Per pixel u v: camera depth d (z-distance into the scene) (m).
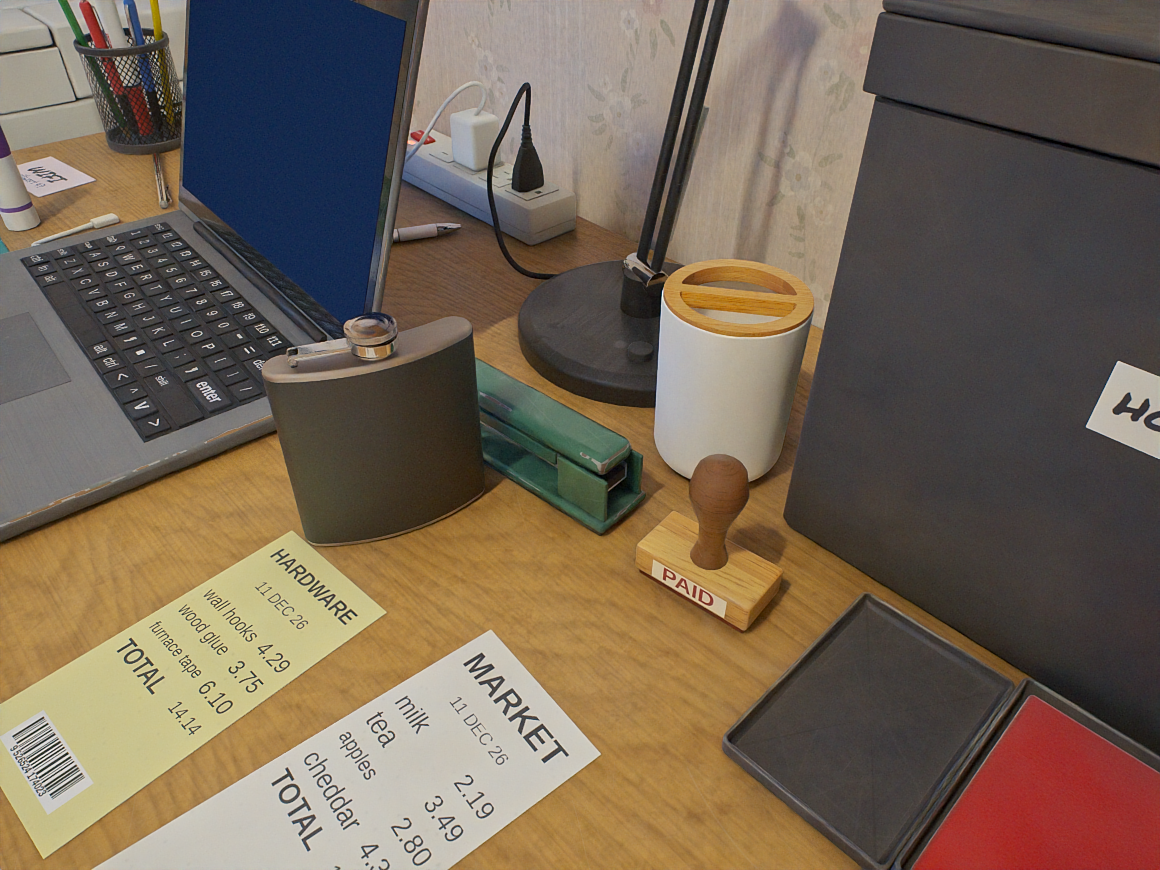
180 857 0.302
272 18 0.539
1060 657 0.349
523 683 0.360
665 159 0.519
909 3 0.281
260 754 0.334
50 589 0.399
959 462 0.344
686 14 0.602
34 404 0.490
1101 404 0.292
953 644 0.369
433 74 0.859
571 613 0.391
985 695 0.355
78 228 0.695
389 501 0.412
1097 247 0.273
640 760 0.333
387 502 0.412
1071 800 0.308
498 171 0.724
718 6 0.459
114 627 0.382
